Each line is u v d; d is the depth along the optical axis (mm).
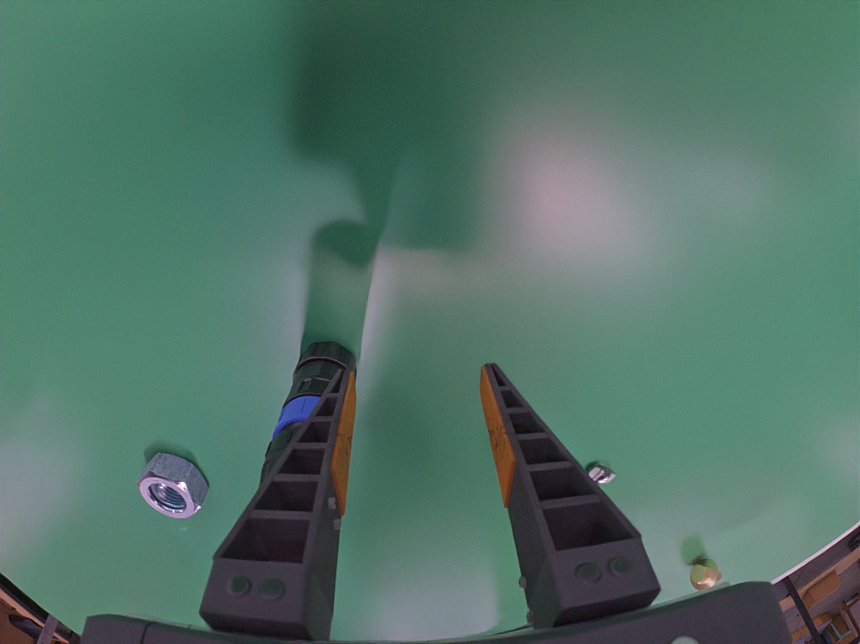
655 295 207
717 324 217
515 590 339
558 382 230
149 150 161
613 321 213
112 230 177
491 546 301
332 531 93
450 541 295
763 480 297
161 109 153
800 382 245
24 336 201
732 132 165
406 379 225
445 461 254
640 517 299
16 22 113
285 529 84
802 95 150
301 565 71
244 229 183
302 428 110
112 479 260
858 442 296
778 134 163
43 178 159
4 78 127
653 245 194
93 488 266
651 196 182
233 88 153
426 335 213
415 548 297
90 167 161
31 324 198
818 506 344
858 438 292
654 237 192
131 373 217
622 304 209
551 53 151
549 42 149
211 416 233
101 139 155
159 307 199
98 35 130
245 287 196
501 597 344
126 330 204
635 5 138
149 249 184
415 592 331
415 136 168
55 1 114
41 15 116
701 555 347
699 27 140
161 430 237
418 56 152
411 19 144
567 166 175
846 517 381
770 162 171
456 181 178
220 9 135
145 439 241
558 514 85
